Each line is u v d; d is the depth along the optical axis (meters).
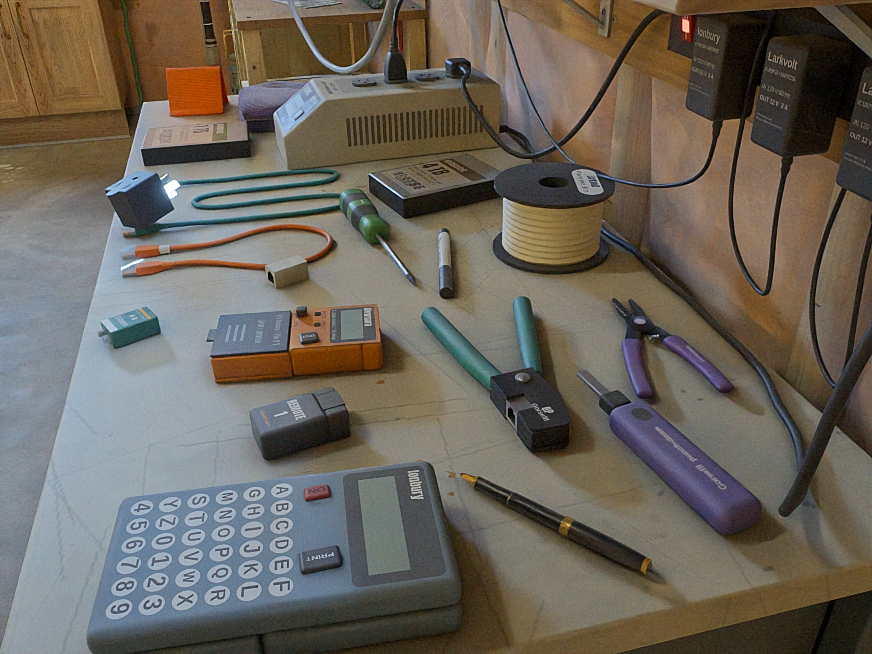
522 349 0.639
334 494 0.461
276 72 2.623
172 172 1.070
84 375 0.645
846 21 0.321
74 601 0.446
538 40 1.111
